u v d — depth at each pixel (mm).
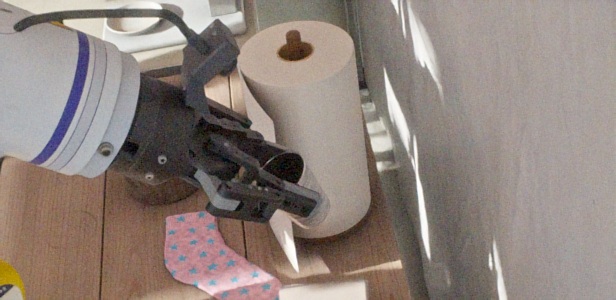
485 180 1245
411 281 2207
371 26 2422
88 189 1449
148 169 766
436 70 1555
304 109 1180
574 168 873
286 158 867
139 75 745
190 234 1343
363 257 1287
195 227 1352
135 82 739
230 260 1299
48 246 1368
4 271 1130
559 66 859
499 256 1197
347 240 1313
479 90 1199
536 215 991
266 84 1168
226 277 1278
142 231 1369
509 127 1068
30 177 1485
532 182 987
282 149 867
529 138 977
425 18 1557
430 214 1862
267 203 794
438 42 1432
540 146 947
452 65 1304
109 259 1335
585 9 778
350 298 1184
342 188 1265
